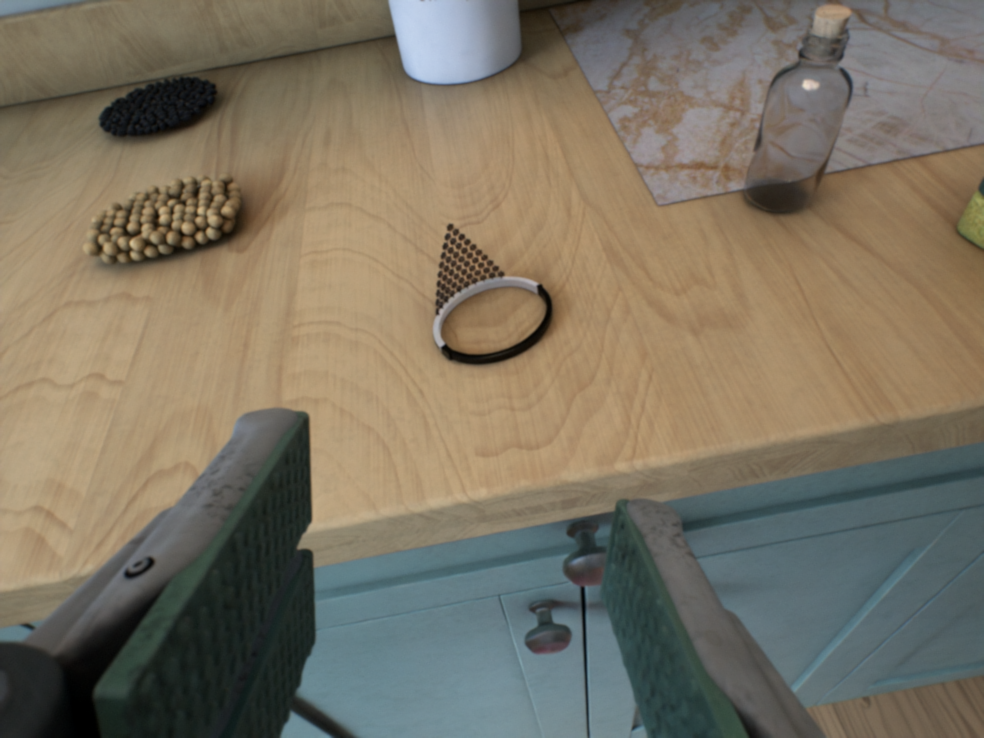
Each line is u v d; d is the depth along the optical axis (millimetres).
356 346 326
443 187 416
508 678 603
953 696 967
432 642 499
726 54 488
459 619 453
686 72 477
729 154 398
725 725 85
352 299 352
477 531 281
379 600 407
